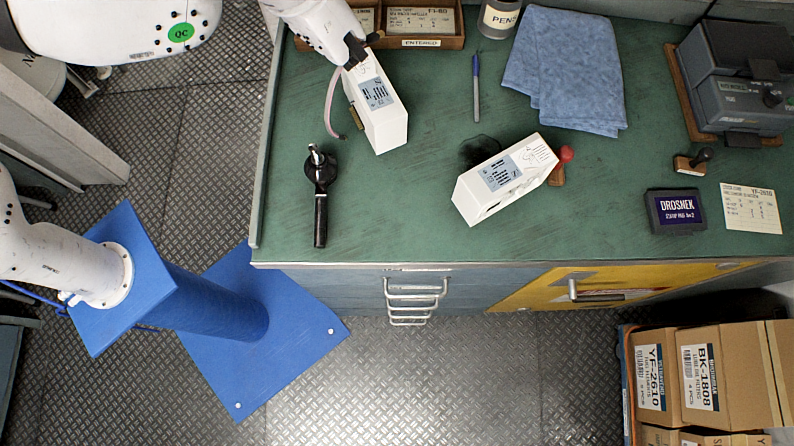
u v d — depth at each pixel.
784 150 0.731
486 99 0.745
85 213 1.648
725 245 0.672
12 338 1.346
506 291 0.969
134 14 0.246
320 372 1.485
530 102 0.745
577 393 1.466
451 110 0.738
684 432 1.085
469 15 0.803
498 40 0.785
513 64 0.753
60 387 1.437
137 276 0.709
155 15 0.255
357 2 0.790
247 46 1.890
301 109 0.737
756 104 0.661
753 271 0.944
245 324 1.288
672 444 1.103
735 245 0.672
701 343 1.021
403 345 1.516
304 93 0.746
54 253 0.522
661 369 1.158
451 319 1.544
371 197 0.690
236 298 1.234
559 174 0.685
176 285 0.707
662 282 0.994
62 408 1.414
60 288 0.575
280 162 0.707
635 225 0.681
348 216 0.681
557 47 0.746
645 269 0.826
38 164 1.369
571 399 1.460
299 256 0.662
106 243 0.716
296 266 0.674
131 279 0.699
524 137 0.724
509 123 0.732
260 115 1.779
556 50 0.744
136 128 1.766
